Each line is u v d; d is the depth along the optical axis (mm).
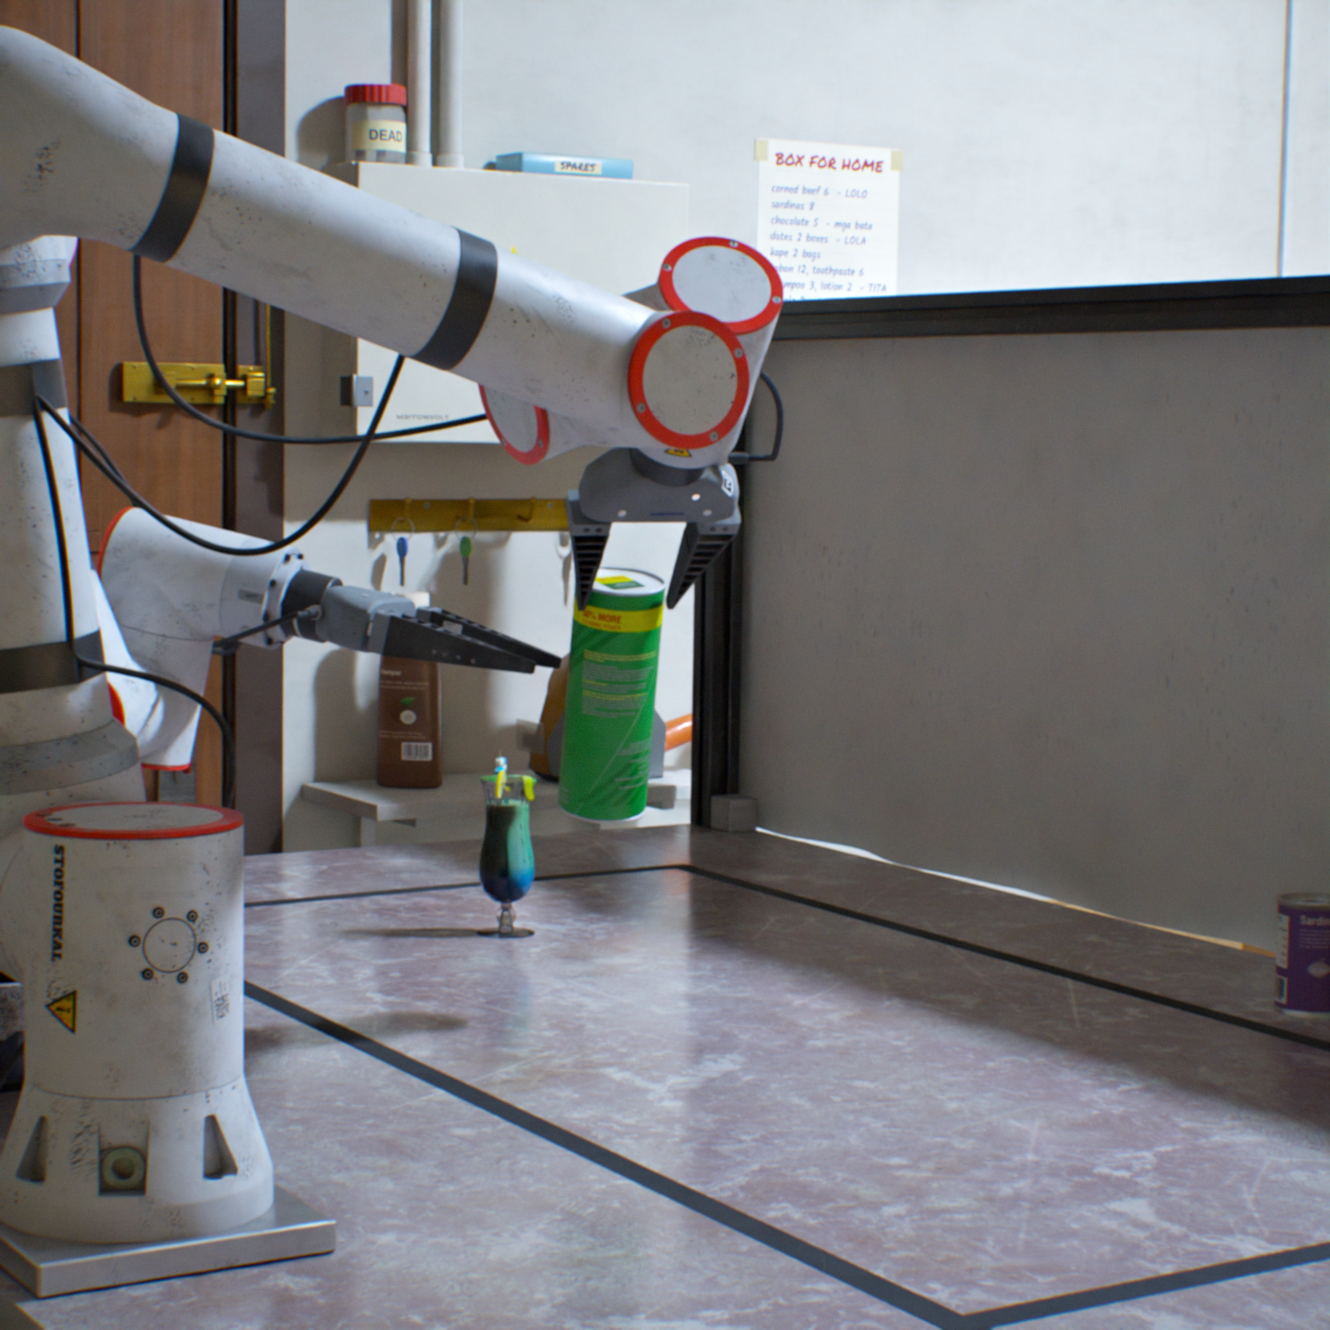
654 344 1563
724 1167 1659
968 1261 1481
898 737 2793
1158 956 2338
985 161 3505
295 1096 1813
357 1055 1931
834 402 2887
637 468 1843
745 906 2545
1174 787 2456
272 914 2465
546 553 3216
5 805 1544
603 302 1564
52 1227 1434
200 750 3010
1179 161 3677
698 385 1580
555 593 3227
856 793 2894
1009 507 2651
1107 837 2531
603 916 2482
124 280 2918
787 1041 1996
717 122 3289
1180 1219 1566
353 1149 1685
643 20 3223
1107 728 2532
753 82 3311
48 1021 1448
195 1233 1442
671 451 1787
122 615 2082
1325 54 3800
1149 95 3639
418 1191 1597
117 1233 1428
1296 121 3782
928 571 2746
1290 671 2337
